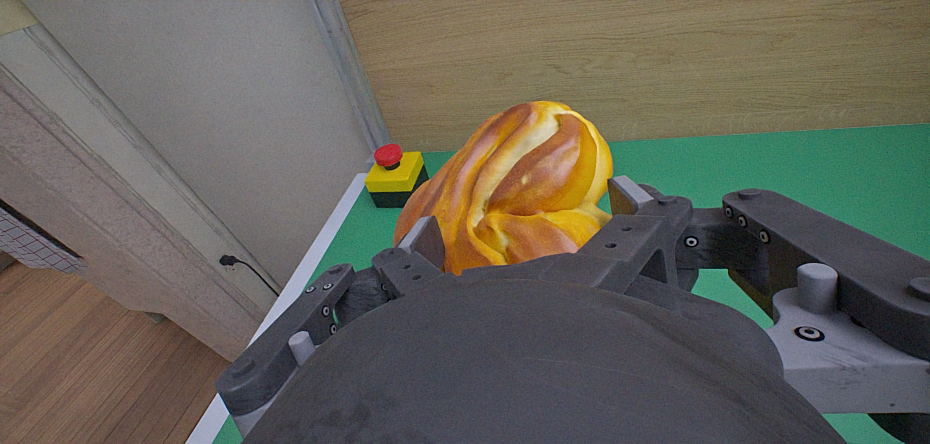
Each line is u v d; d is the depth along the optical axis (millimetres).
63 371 1458
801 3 375
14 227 961
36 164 686
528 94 508
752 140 468
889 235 334
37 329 1685
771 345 54
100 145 795
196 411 1202
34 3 654
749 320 58
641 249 76
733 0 385
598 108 501
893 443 231
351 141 715
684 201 103
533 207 153
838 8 371
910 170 382
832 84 420
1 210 894
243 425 78
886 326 53
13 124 658
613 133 522
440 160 592
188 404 1227
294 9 554
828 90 425
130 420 1230
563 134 156
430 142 604
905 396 52
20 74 679
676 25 413
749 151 454
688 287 100
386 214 517
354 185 597
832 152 424
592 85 480
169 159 889
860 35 383
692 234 99
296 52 605
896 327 51
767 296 84
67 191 729
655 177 456
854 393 53
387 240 476
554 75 482
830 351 55
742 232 93
